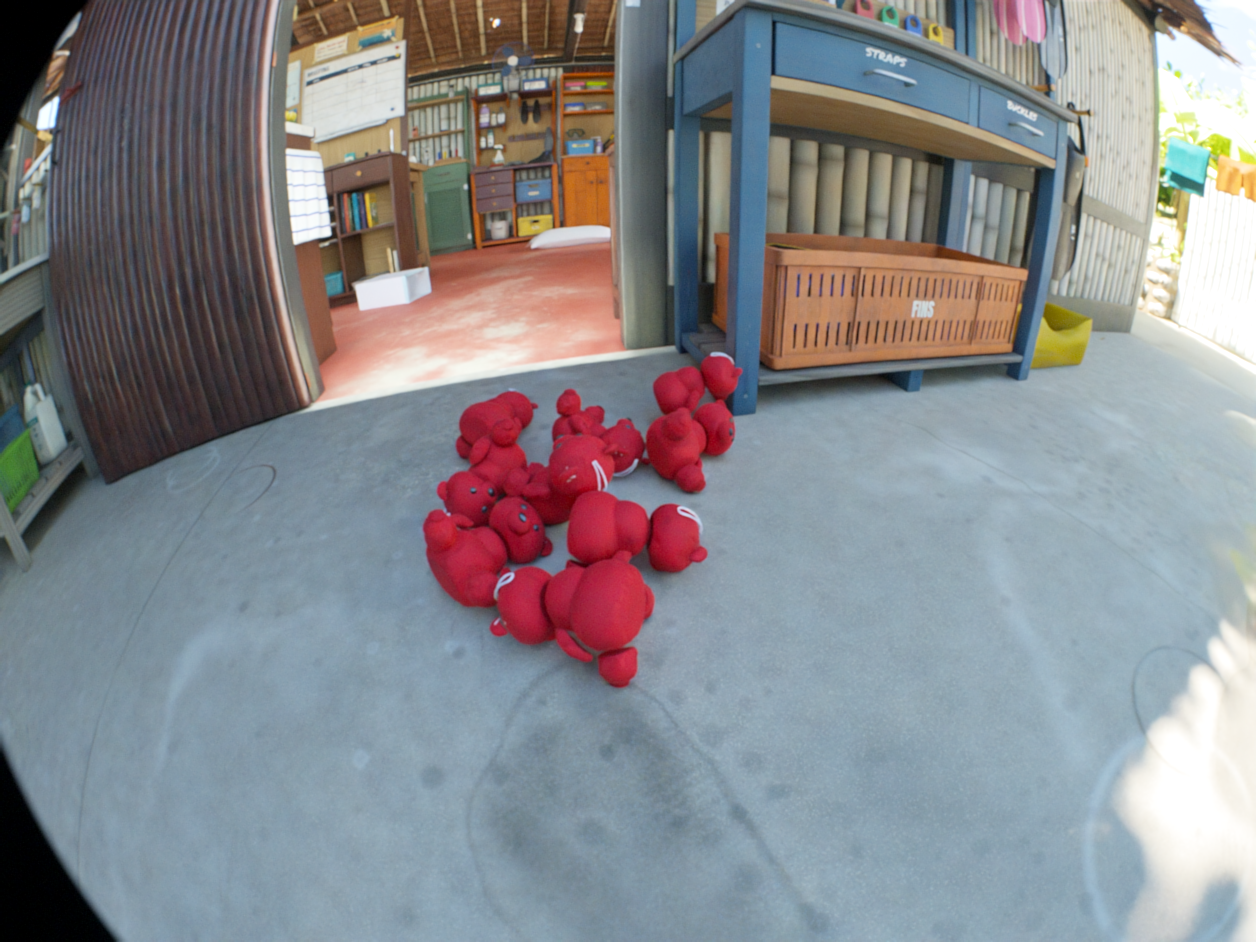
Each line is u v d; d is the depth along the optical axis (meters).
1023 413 0.994
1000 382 1.162
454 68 3.371
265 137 0.597
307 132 0.959
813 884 0.259
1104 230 1.651
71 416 0.459
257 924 0.107
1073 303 1.787
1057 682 0.398
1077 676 0.399
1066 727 0.348
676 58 0.870
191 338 0.673
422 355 1.279
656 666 0.448
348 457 0.766
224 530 0.539
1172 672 0.366
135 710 0.205
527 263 2.878
